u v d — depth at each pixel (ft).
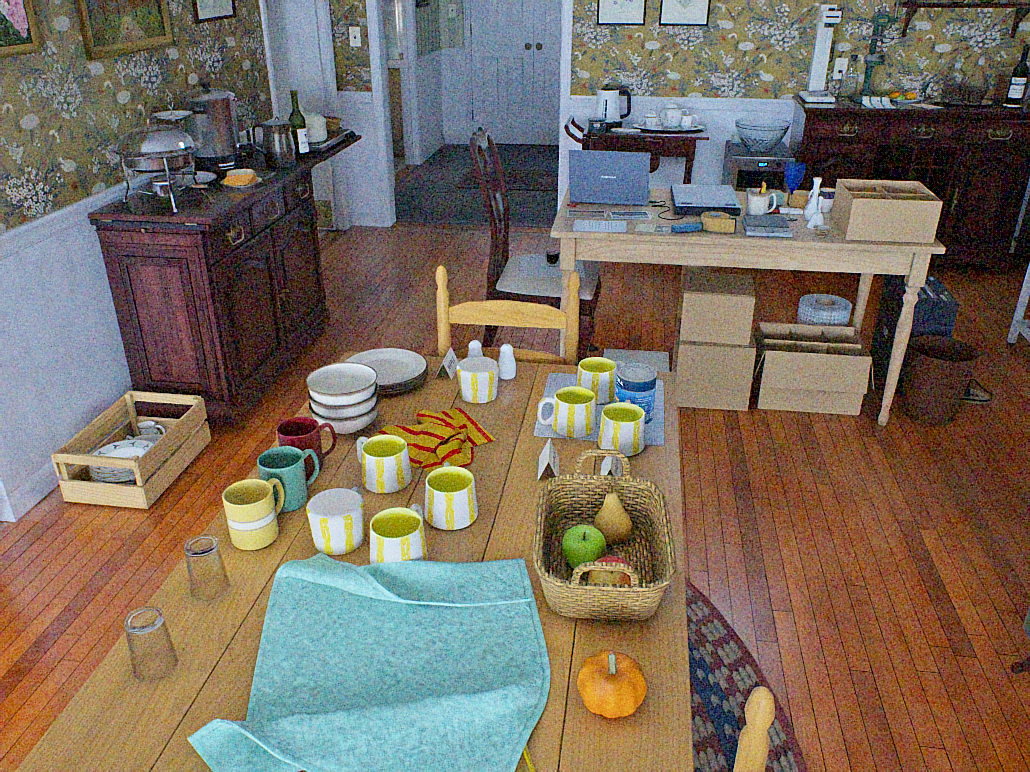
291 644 4.120
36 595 8.097
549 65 26.178
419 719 3.648
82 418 10.234
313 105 17.603
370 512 5.123
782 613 7.838
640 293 15.308
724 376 11.161
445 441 5.768
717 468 10.064
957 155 15.313
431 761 3.515
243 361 10.911
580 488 4.971
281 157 12.040
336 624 4.244
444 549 4.801
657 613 4.326
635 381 5.867
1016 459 10.220
